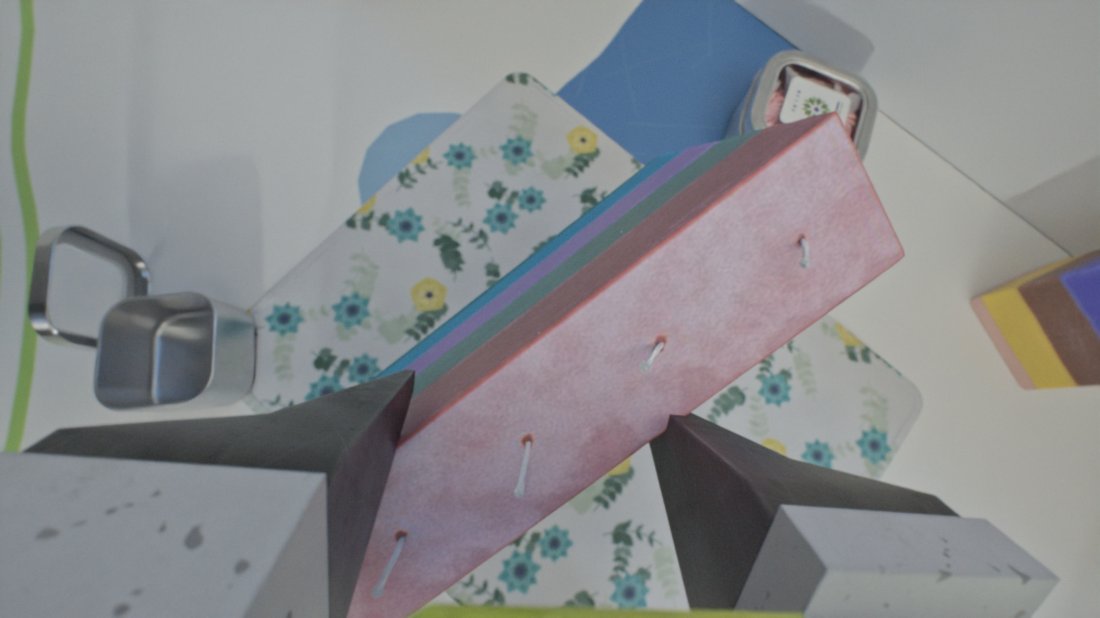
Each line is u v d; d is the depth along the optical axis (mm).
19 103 293
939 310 319
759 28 359
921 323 315
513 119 320
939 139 339
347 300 282
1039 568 65
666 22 353
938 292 322
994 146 318
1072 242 331
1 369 258
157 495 51
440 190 303
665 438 112
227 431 67
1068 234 329
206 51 313
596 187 314
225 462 60
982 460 298
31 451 56
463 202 303
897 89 332
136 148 293
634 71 340
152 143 295
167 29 314
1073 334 271
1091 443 307
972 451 298
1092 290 255
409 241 294
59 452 57
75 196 283
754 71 350
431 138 313
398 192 301
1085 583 286
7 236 274
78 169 287
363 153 306
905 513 71
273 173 298
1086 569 288
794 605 63
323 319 278
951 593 62
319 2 329
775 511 70
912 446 296
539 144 318
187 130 299
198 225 286
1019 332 298
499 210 304
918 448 296
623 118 330
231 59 313
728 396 290
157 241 282
